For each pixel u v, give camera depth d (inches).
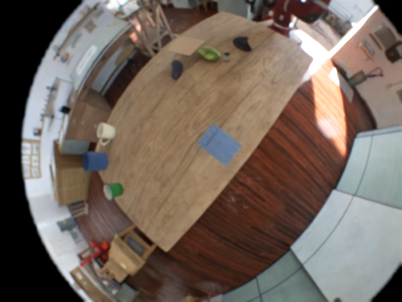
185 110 18.75
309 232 42.29
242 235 46.44
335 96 49.53
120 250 26.29
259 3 38.51
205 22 19.94
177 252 45.68
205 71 19.09
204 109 18.76
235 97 18.85
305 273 25.10
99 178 47.12
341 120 48.89
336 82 49.65
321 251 27.83
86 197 45.12
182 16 52.68
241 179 47.56
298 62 19.34
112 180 18.17
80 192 38.01
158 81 19.05
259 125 18.66
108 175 18.20
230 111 18.75
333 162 47.85
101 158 16.18
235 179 47.56
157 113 18.75
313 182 47.44
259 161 47.88
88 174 44.71
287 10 11.71
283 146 48.14
